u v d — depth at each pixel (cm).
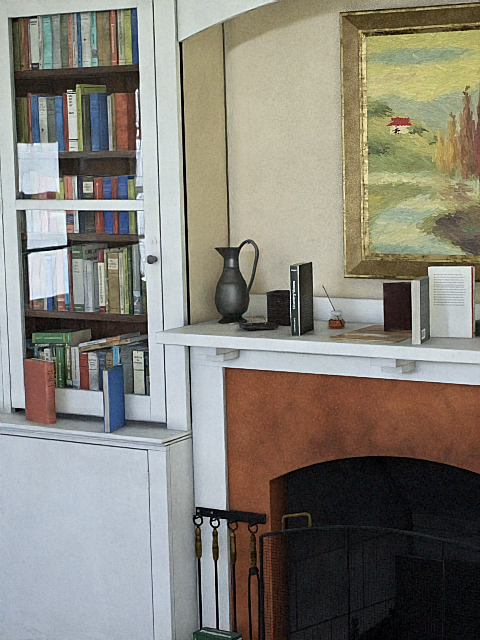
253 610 464.1
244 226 477.0
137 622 468.4
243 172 474.8
